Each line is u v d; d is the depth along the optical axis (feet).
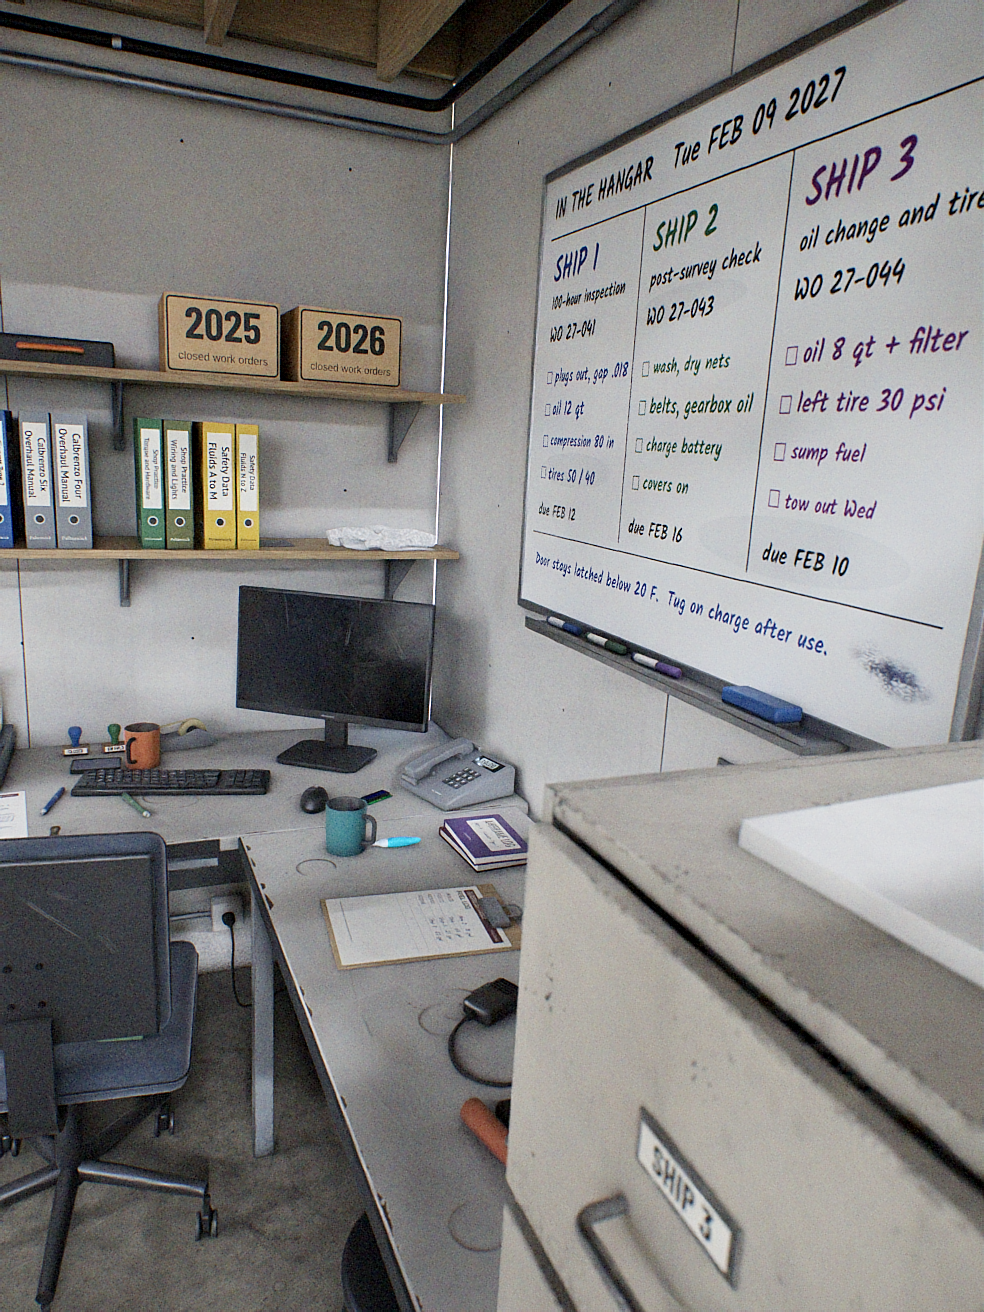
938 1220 1.132
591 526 5.967
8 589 7.524
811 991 1.426
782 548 4.329
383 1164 3.517
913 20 3.549
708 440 4.810
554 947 2.071
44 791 6.845
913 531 3.639
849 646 3.971
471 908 5.434
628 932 1.774
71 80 6.911
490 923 5.276
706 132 4.725
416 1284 3.029
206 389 7.750
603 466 5.797
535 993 2.173
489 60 6.698
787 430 4.267
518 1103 2.292
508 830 6.303
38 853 4.674
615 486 5.675
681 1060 1.627
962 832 1.936
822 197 4.011
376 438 8.390
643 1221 1.768
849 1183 1.267
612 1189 1.874
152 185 7.263
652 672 4.990
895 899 1.622
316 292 7.908
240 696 7.956
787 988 1.463
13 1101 4.918
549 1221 2.155
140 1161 6.641
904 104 3.601
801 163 4.119
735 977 1.989
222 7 6.441
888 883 1.682
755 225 4.412
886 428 3.741
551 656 6.702
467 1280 3.053
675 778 2.323
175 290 7.492
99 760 7.429
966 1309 1.101
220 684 8.360
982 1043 1.322
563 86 6.197
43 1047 4.884
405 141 7.905
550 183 6.290
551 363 6.383
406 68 7.702
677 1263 1.666
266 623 7.796
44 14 6.760
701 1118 1.579
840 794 2.273
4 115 6.804
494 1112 3.819
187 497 7.041
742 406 4.551
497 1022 4.410
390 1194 3.380
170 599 8.025
